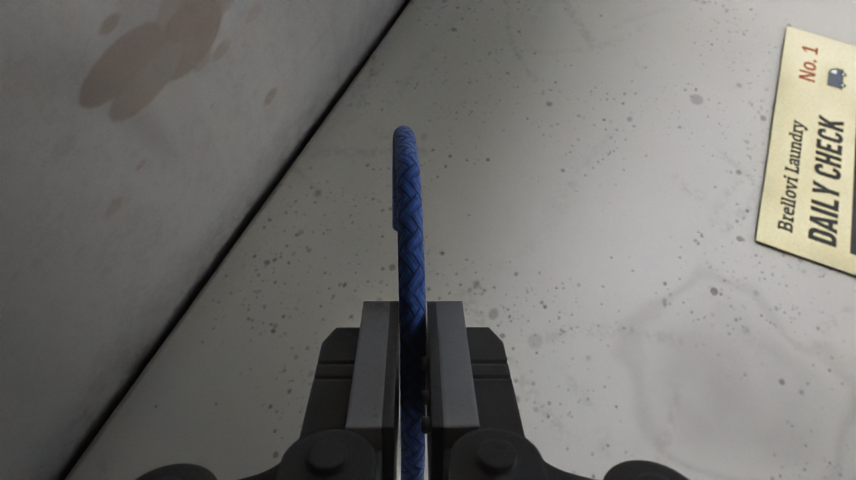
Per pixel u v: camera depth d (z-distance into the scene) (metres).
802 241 0.367
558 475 0.081
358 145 0.390
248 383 0.308
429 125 0.401
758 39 0.462
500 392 0.097
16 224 0.209
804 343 0.335
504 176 0.383
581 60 0.440
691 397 0.316
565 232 0.364
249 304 0.330
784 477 0.297
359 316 0.330
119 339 0.291
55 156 0.213
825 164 0.399
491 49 0.441
